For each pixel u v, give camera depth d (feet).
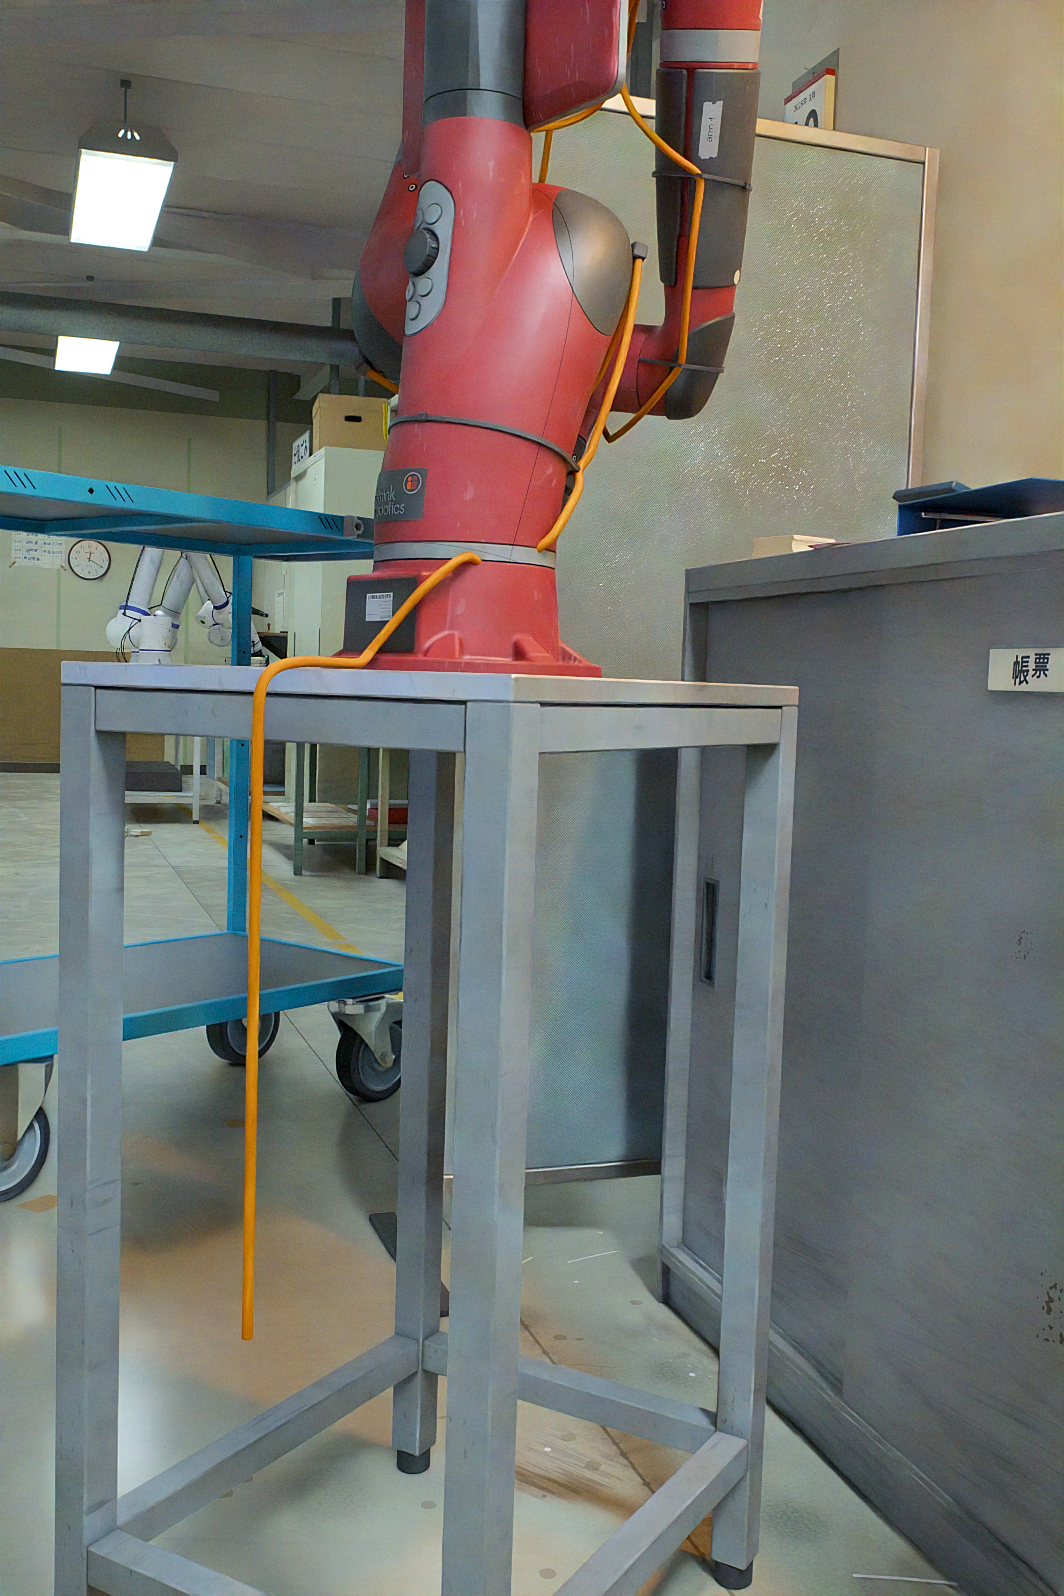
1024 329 6.289
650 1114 6.722
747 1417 4.140
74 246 26.817
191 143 21.414
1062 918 3.809
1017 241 6.336
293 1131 8.297
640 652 6.514
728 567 5.563
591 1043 6.599
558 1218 7.078
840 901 4.966
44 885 17.412
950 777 4.270
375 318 4.096
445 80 3.519
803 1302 5.187
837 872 4.986
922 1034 4.395
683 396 4.773
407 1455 4.745
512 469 3.499
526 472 3.517
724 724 3.668
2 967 8.455
